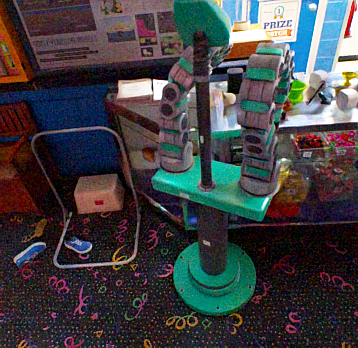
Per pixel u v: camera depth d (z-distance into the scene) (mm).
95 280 2023
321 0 3234
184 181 1412
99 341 1712
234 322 1717
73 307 1889
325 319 1679
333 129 1513
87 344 1706
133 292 1926
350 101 1526
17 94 2429
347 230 2064
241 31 2205
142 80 2090
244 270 1915
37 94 2421
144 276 2008
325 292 1798
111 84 2337
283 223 2023
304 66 3726
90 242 2283
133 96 1899
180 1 825
